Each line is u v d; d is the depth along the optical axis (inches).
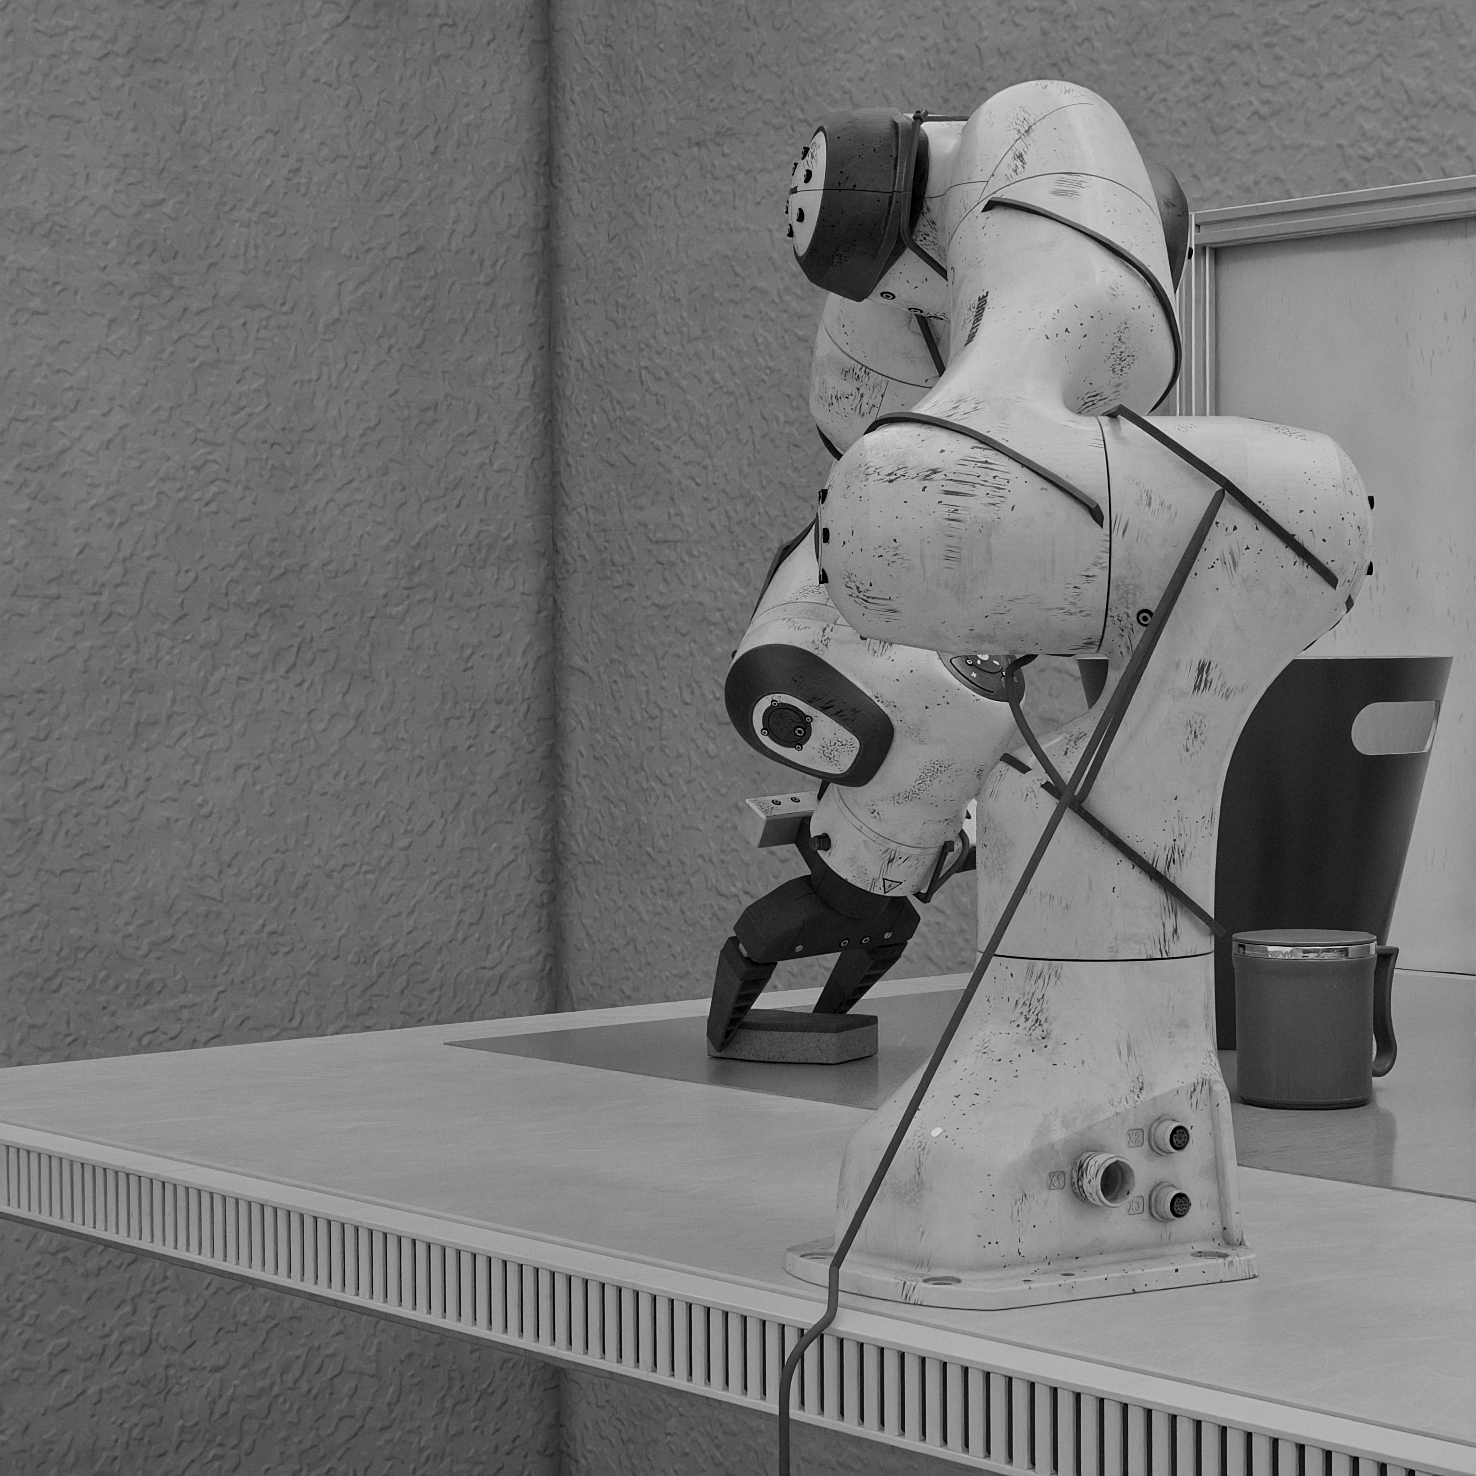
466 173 153.94
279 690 148.00
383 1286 66.05
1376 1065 82.46
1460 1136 75.04
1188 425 60.54
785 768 145.24
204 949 145.80
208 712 145.69
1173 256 71.00
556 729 157.66
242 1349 147.45
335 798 150.00
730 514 147.61
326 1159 73.26
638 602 152.71
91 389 141.71
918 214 69.32
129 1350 143.81
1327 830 88.86
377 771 151.43
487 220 154.75
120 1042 143.23
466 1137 76.32
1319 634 61.03
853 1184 59.50
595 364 154.68
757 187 145.66
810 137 142.95
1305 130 122.33
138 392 143.17
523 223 156.08
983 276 64.04
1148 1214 59.18
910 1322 56.20
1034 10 132.64
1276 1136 75.21
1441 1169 70.49
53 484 140.65
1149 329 63.38
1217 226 116.64
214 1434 146.62
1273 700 87.84
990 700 81.15
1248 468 59.72
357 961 150.93
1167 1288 58.20
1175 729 59.59
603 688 154.85
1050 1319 55.73
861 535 59.66
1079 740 60.29
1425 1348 53.31
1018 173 65.18
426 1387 153.84
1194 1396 50.60
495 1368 156.34
